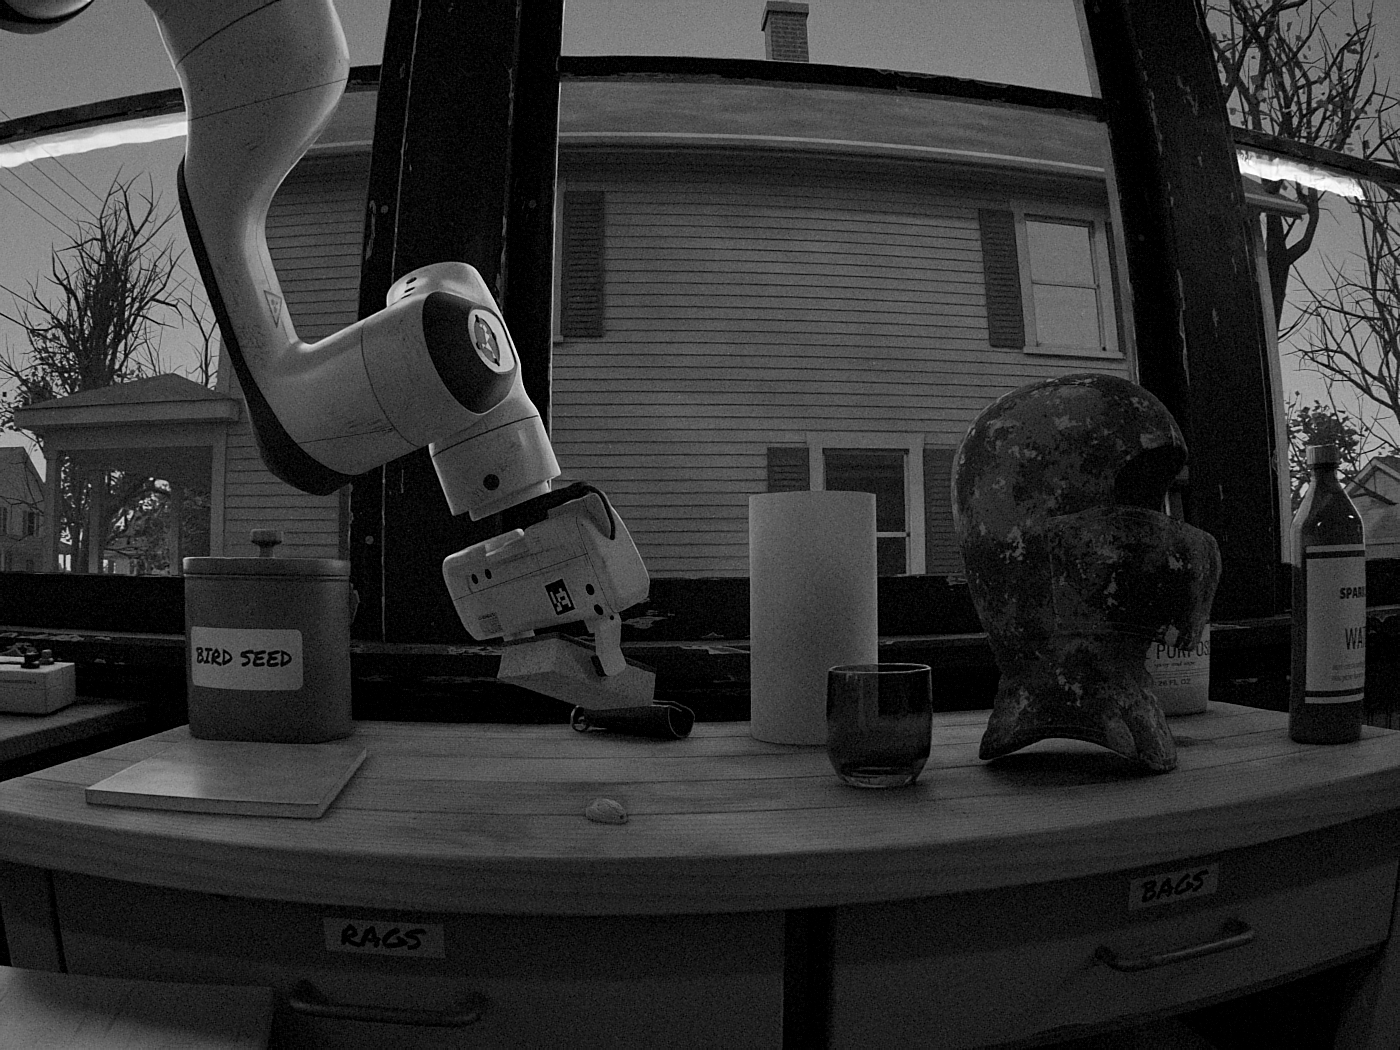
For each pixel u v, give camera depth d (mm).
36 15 433
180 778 601
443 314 598
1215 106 1232
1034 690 675
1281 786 554
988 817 569
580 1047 526
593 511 664
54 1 423
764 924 540
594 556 656
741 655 1062
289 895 495
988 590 714
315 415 600
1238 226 1218
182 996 470
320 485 633
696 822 592
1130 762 697
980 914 550
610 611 663
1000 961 548
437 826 568
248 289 578
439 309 599
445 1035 521
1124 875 558
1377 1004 570
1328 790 546
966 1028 544
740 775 741
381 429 606
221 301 574
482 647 1048
